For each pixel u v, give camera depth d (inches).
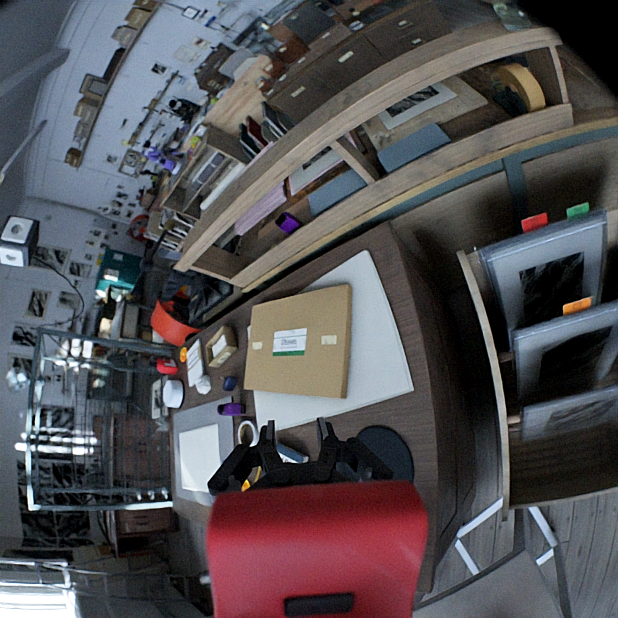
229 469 8.00
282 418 32.75
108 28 54.22
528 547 12.18
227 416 41.71
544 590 8.73
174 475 55.33
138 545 169.29
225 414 37.29
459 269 36.66
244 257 44.04
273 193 38.05
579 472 14.26
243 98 71.77
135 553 154.29
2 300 160.34
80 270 212.99
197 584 111.99
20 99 63.22
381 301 24.31
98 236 217.73
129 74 97.24
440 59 7.51
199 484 46.26
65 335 49.76
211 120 81.01
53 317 192.18
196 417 49.33
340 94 16.30
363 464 7.79
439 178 19.61
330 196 27.45
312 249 33.51
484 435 40.38
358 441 8.69
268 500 2.85
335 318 27.13
